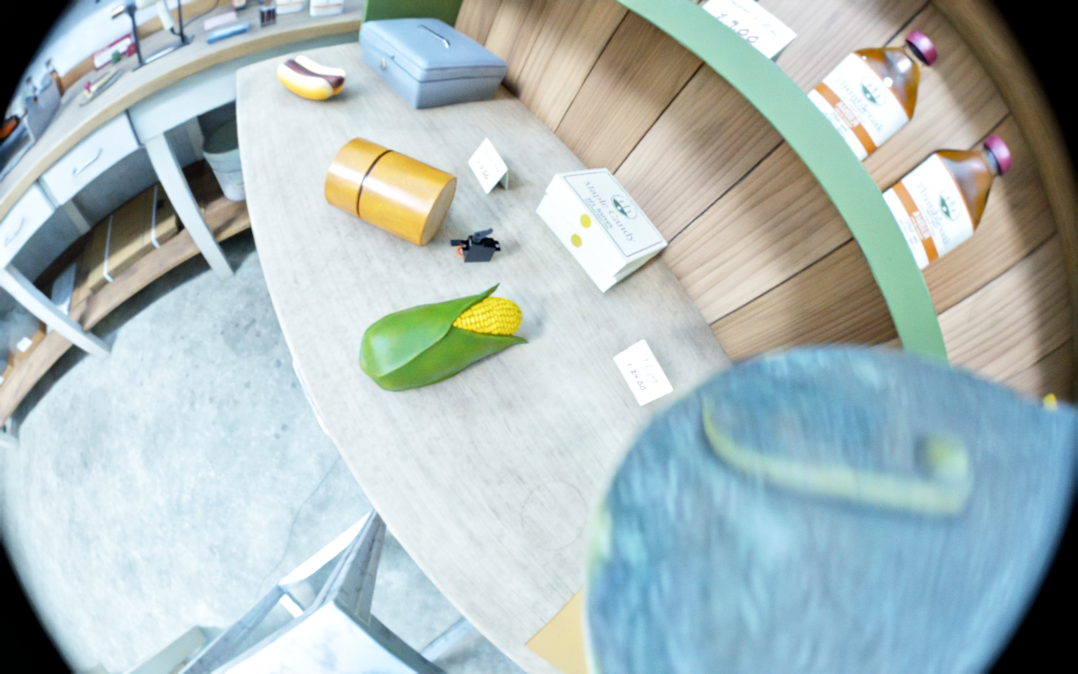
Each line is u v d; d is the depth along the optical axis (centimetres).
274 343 95.0
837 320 29.1
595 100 41.3
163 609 31.8
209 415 74.6
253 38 34.3
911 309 10.3
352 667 13.8
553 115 48.3
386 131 36.0
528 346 31.7
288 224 26.2
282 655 11.7
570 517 26.5
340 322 25.3
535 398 29.9
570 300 36.0
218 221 79.1
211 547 56.9
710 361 42.2
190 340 78.6
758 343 39.9
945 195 9.1
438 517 22.5
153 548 42.0
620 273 36.6
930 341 9.4
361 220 29.8
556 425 29.6
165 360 70.6
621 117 40.0
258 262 101.4
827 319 30.2
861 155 15.4
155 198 62.5
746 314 39.8
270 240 24.9
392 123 37.0
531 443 28.0
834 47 14.5
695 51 13.8
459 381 27.7
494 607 20.7
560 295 35.8
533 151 45.2
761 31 11.7
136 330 65.4
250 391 85.2
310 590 68.0
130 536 36.9
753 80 12.4
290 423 88.3
